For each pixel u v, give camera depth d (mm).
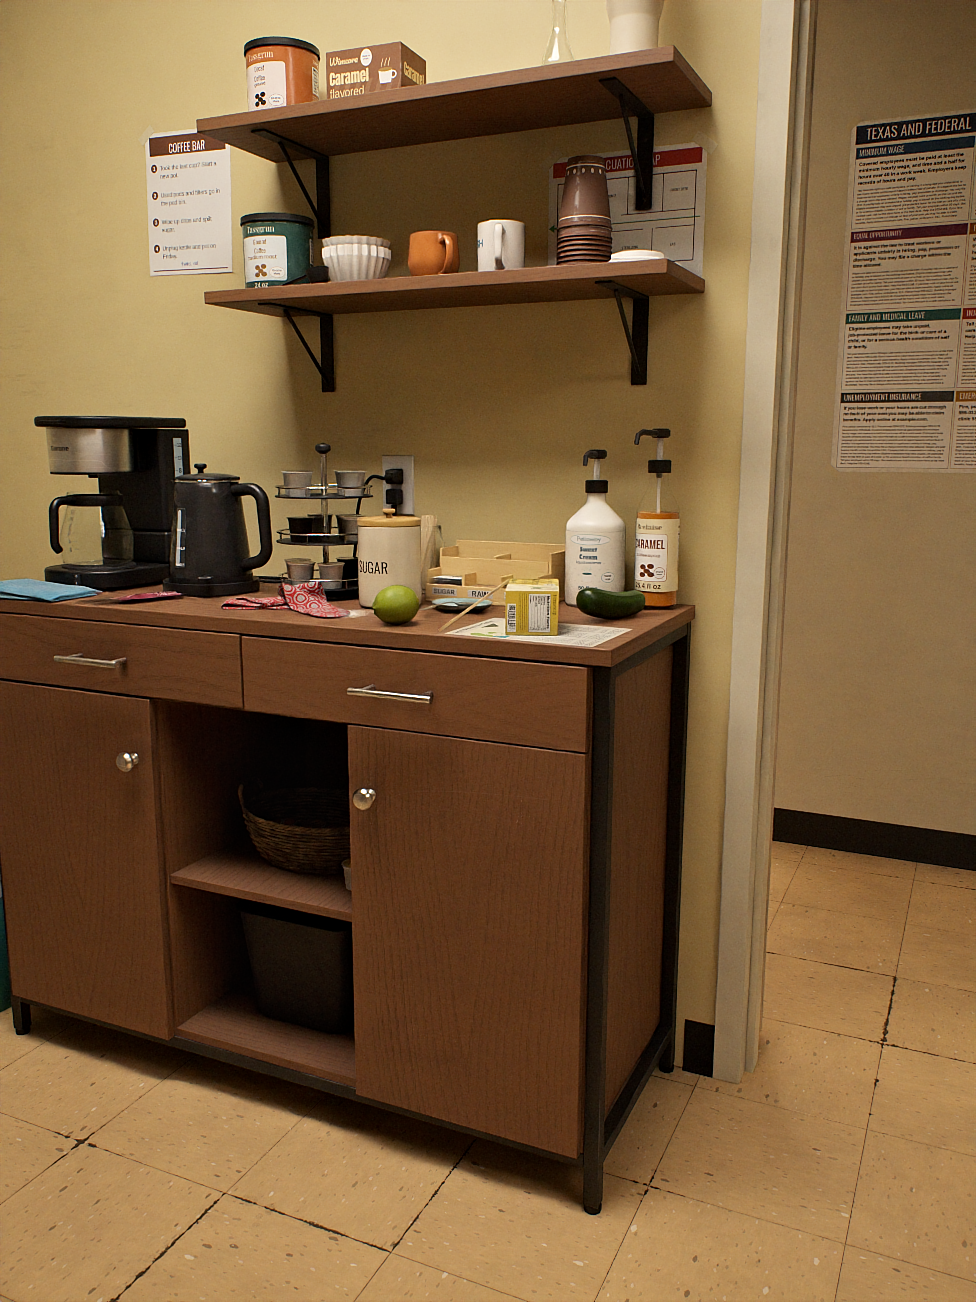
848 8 2814
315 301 1923
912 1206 1700
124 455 2077
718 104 1754
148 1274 1560
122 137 2259
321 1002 1965
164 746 1905
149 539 2195
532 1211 1688
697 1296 1520
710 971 2021
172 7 2154
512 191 1924
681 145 1789
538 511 2008
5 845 2082
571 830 1561
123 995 2015
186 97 2176
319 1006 1969
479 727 1596
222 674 1784
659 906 1977
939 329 2851
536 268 1685
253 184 2146
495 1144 1850
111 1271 1565
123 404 2380
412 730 1646
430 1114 1758
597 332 1903
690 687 1943
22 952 2115
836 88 2857
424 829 1668
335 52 1854
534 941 1619
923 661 3011
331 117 1816
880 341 2917
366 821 1712
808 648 3139
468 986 1683
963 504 2900
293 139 1947
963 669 2971
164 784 1914
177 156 2208
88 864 1994
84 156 2309
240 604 1846
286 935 1958
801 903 2824
